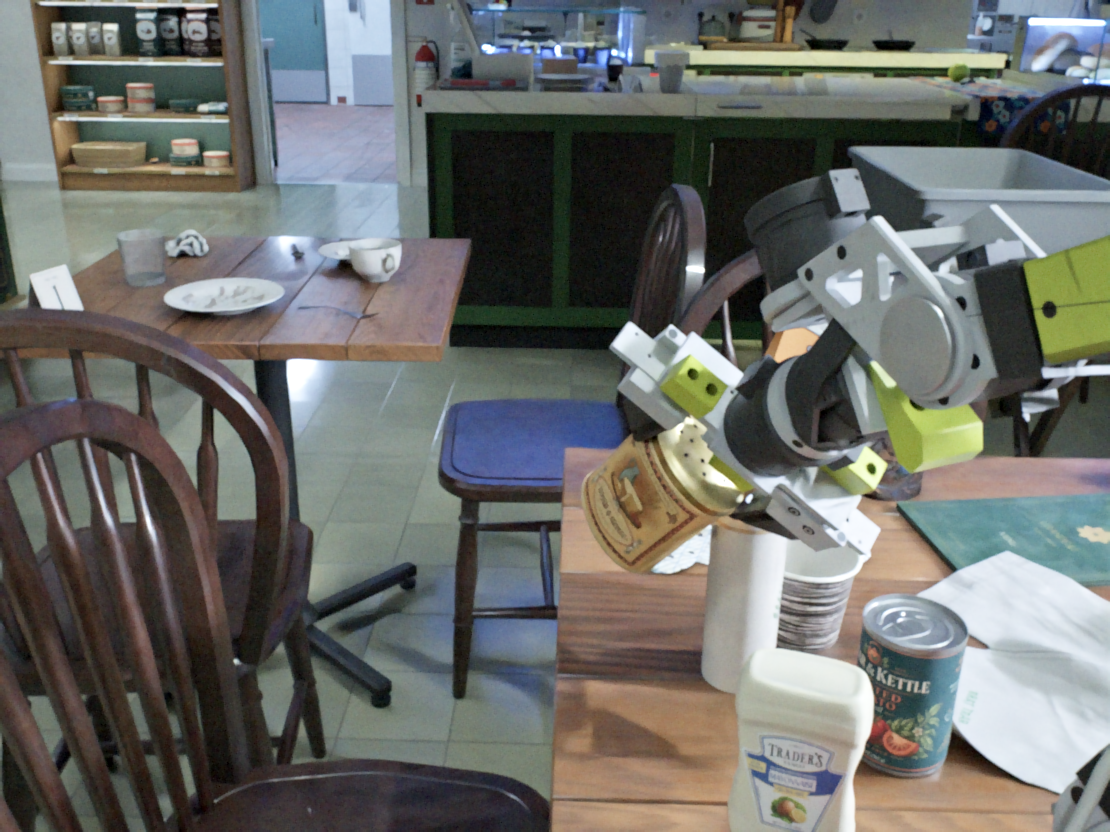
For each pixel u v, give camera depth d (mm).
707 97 3476
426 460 2949
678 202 1788
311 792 1101
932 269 524
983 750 716
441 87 3512
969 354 423
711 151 3527
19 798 1384
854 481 616
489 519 2626
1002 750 724
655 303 1919
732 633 765
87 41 6489
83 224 5793
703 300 1504
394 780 1119
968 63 5959
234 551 1568
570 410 2108
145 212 6116
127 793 1723
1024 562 953
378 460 2946
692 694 782
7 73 6830
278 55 11714
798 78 4156
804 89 3689
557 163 3593
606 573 943
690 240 1688
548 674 2034
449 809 1080
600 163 3595
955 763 715
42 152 7008
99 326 1087
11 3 6674
